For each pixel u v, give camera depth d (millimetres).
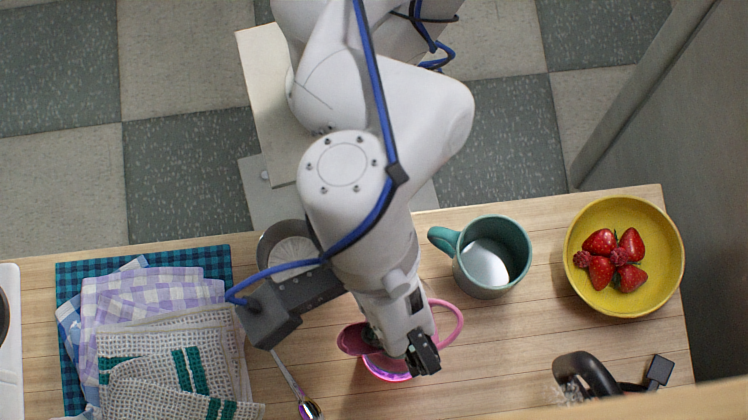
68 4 2257
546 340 1180
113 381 1094
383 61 801
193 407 1120
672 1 2260
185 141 2183
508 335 1181
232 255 1202
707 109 1227
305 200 757
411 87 776
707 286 1300
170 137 2185
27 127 2191
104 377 1111
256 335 854
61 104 2203
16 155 2176
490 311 1188
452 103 776
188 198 2155
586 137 2186
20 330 1164
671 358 1175
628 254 1165
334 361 1175
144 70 2220
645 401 406
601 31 2242
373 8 844
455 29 2242
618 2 2259
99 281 1175
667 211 1437
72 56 2228
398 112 772
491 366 1173
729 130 1162
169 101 2204
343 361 1175
